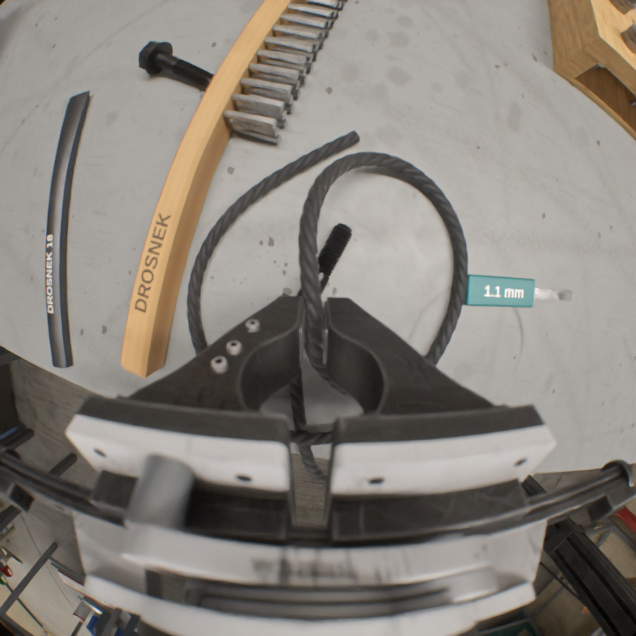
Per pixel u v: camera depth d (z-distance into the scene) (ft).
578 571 0.792
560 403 0.525
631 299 0.494
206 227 0.460
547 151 0.445
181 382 0.221
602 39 0.245
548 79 0.417
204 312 0.481
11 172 0.419
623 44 0.240
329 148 0.425
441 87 0.427
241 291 0.477
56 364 0.457
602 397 0.529
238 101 0.394
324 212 0.461
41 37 0.352
